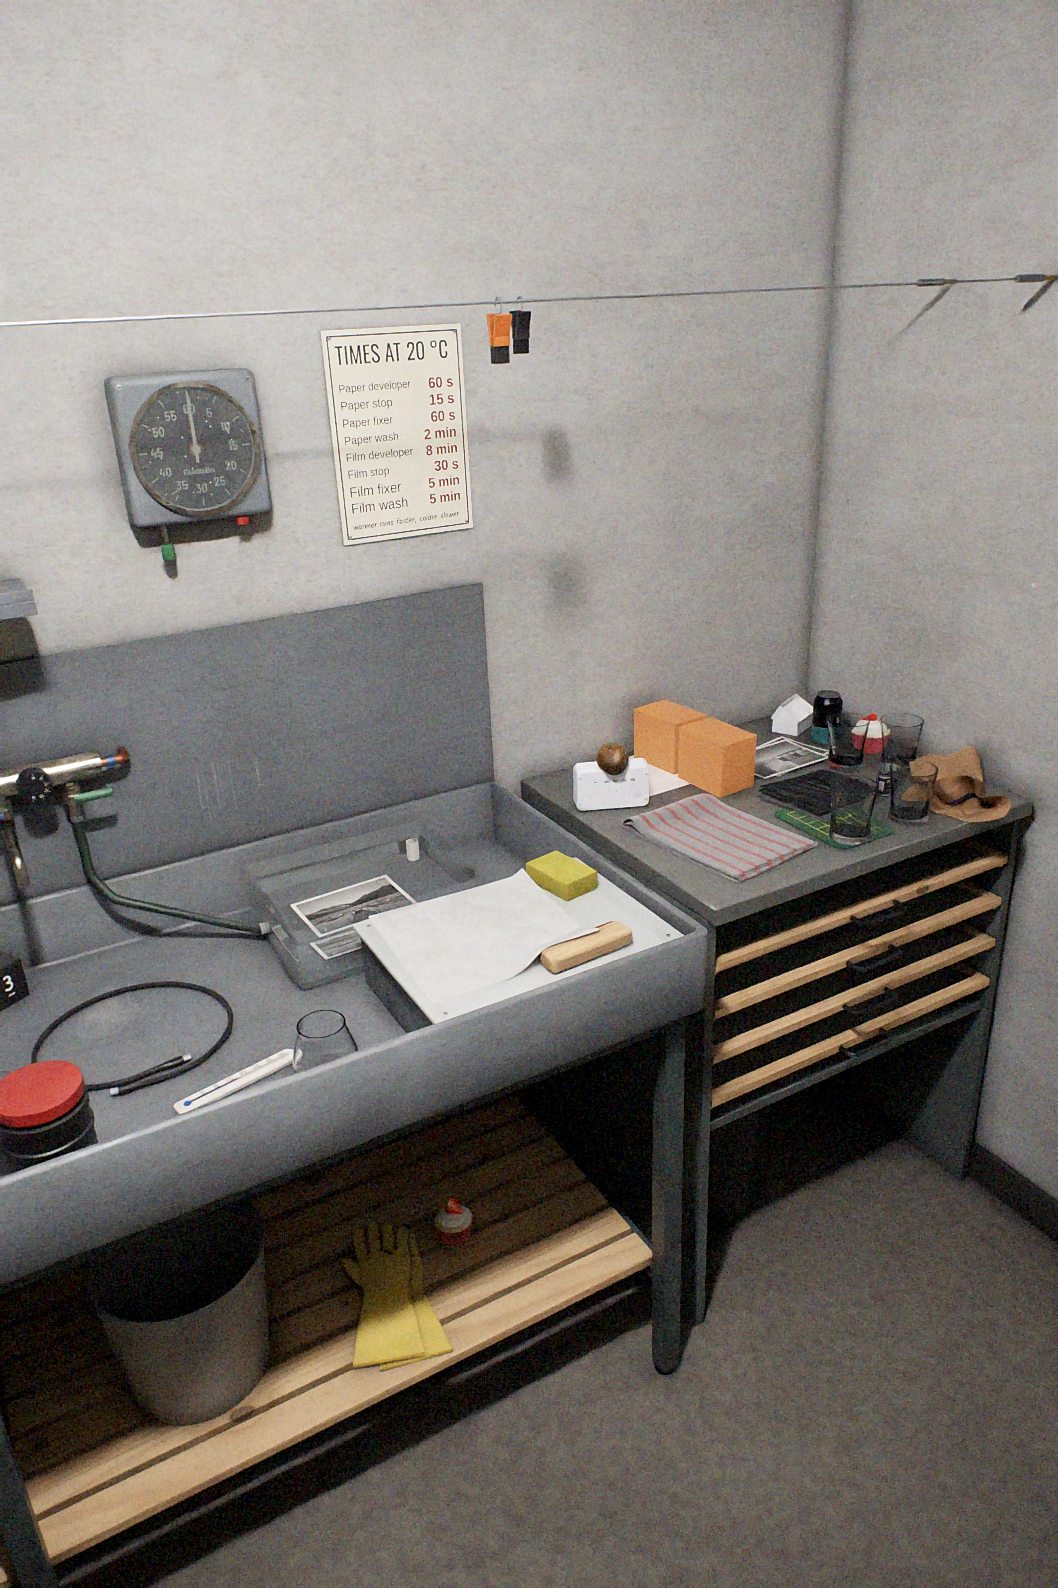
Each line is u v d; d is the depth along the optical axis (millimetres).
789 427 2241
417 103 1689
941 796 2007
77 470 1629
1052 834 2030
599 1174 2316
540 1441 1894
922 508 2113
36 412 1578
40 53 1443
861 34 1984
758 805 2050
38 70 1448
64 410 1595
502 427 1935
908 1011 2099
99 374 1601
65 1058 1599
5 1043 1638
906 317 2043
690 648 2307
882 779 2049
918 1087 2445
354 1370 1748
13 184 1476
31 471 1600
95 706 1746
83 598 1693
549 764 2229
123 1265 1745
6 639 1659
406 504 1891
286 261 1673
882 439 2158
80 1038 1642
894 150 1981
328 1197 2104
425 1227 2012
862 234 2085
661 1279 1906
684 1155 1978
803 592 2409
